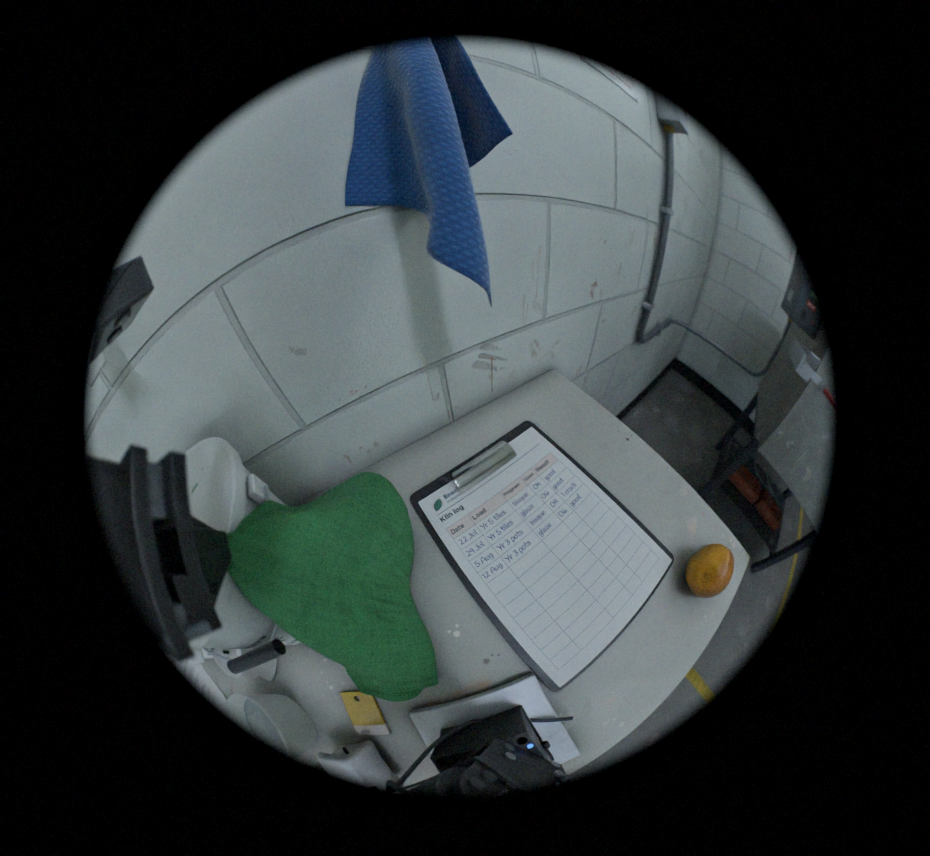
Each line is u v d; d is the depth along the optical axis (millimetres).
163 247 59
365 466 366
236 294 138
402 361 289
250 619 91
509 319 336
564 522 268
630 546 228
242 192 84
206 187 57
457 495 314
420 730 105
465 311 291
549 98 109
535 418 393
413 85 53
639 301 525
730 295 744
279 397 224
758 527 443
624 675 123
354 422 305
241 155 58
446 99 66
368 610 154
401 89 62
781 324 454
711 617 122
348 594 150
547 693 134
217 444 152
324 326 211
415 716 119
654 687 94
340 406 278
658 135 159
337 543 159
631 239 351
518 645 180
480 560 252
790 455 241
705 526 211
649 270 460
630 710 84
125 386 80
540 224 252
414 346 285
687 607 150
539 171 194
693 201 362
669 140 156
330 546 153
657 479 283
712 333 994
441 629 204
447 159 97
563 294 359
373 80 55
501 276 282
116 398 72
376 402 305
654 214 330
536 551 250
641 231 348
